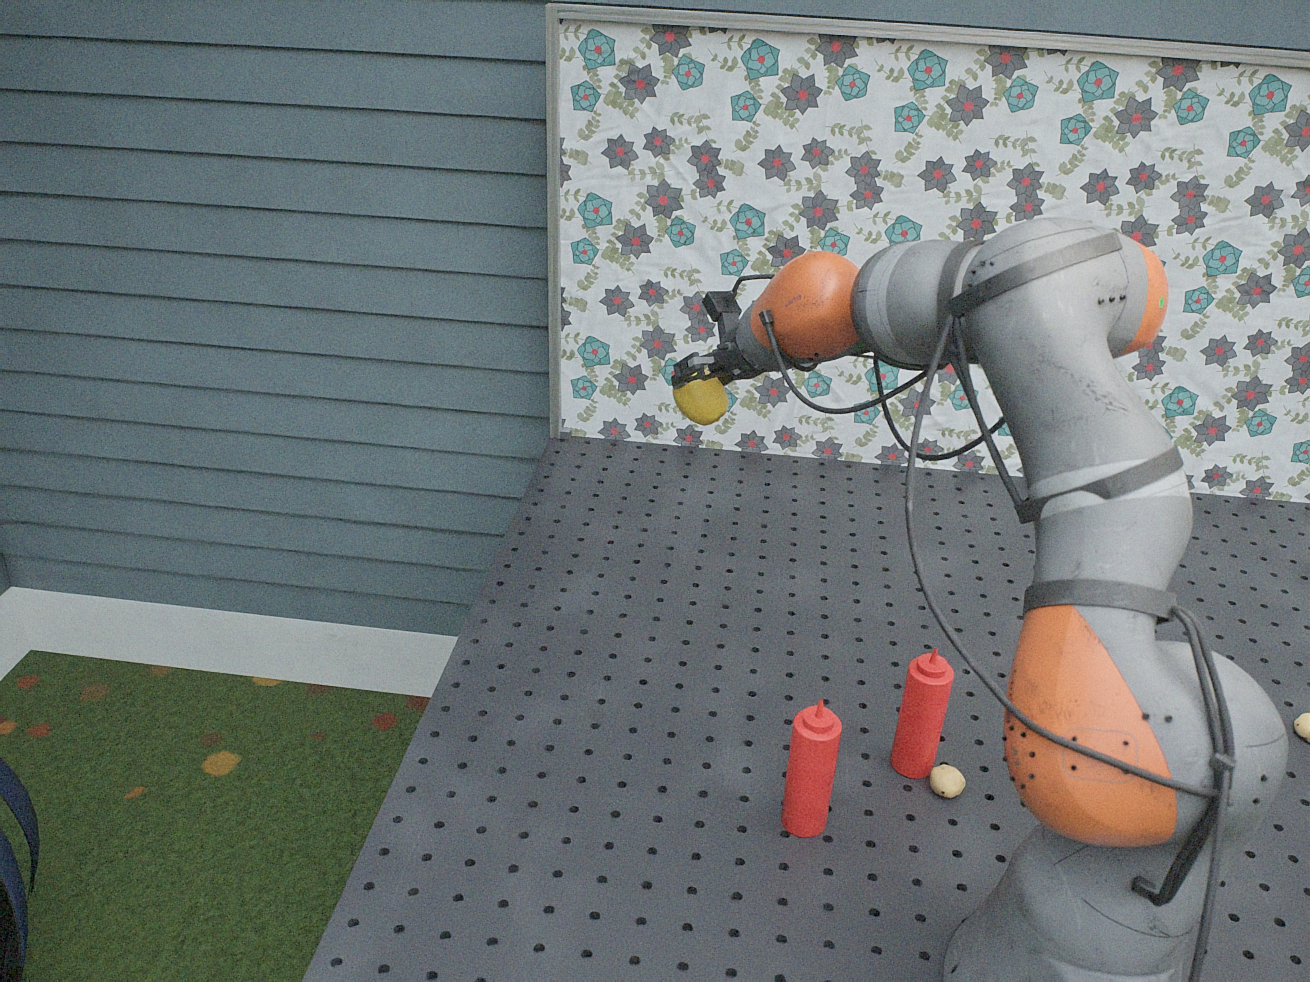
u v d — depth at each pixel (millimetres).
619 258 1994
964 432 2083
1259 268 1865
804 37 1772
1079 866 1000
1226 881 1268
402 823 1299
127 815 2362
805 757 1244
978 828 1327
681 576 1773
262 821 2366
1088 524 936
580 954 1152
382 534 2514
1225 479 2065
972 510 1993
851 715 1498
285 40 1986
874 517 1958
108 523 2590
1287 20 1777
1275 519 2009
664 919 1195
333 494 2475
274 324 2280
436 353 2265
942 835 1316
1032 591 968
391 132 2052
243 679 2768
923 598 1746
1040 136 1803
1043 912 1000
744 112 1841
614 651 1598
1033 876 1021
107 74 2058
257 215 2168
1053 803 892
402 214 2124
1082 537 937
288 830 2348
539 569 1782
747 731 1462
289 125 2068
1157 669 887
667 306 2029
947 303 1018
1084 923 977
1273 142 1763
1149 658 890
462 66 1979
